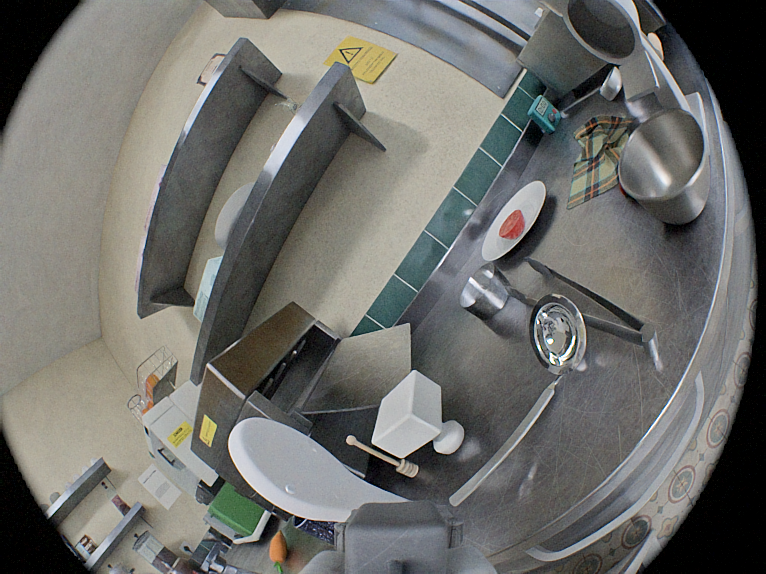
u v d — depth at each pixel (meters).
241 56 0.425
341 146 0.650
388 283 0.720
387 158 0.646
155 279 0.656
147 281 0.617
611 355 0.120
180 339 0.940
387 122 0.621
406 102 0.598
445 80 0.559
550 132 0.459
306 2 0.519
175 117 0.709
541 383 0.186
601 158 0.217
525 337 0.254
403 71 0.572
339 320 0.772
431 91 0.576
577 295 0.198
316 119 0.443
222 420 0.330
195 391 0.780
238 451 0.164
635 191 0.114
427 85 0.573
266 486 0.149
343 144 0.655
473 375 0.312
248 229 0.495
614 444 0.073
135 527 0.398
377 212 0.684
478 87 0.546
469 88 0.552
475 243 0.637
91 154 0.602
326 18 0.544
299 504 0.149
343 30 0.554
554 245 0.285
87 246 0.871
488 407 0.239
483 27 0.464
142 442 0.981
